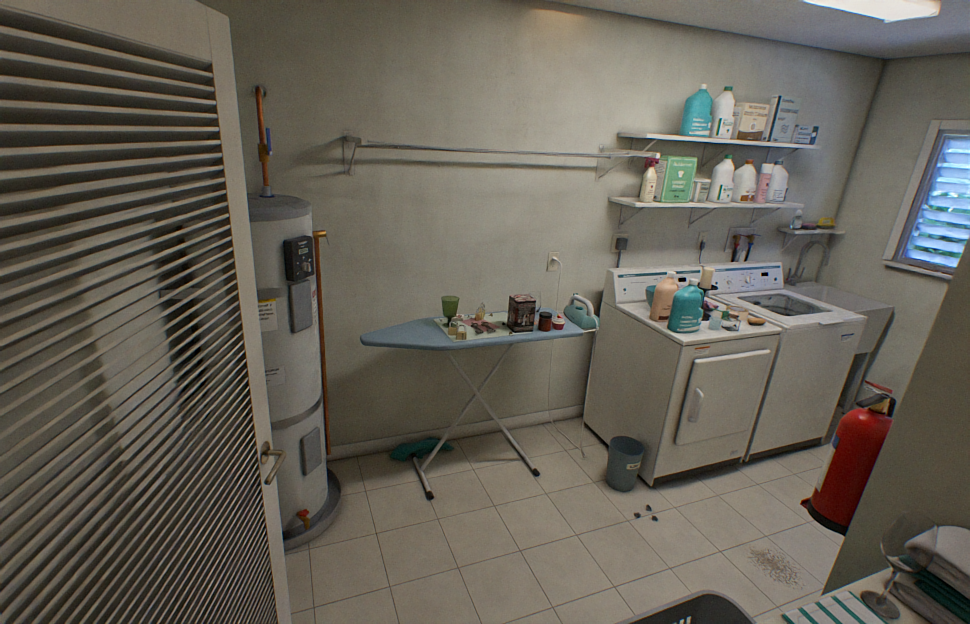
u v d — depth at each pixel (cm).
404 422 290.8
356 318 257.6
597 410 312.0
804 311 310.2
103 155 72.4
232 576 120.3
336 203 233.9
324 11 205.3
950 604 99.3
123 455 78.0
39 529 64.4
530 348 305.2
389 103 226.9
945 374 116.1
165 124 88.7
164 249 189.0
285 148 217.9
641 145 283.2
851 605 105.2
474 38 230.3
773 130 284.8
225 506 118.7
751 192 295.1
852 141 343.8
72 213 65.7
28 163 60.6
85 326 69.1
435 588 205.7
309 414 214.3
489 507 252.1
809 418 302.9
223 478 116.4
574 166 272.5
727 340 250.4
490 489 264.9
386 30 216.0
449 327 236.3
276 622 154.8
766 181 297.5
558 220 280.7
